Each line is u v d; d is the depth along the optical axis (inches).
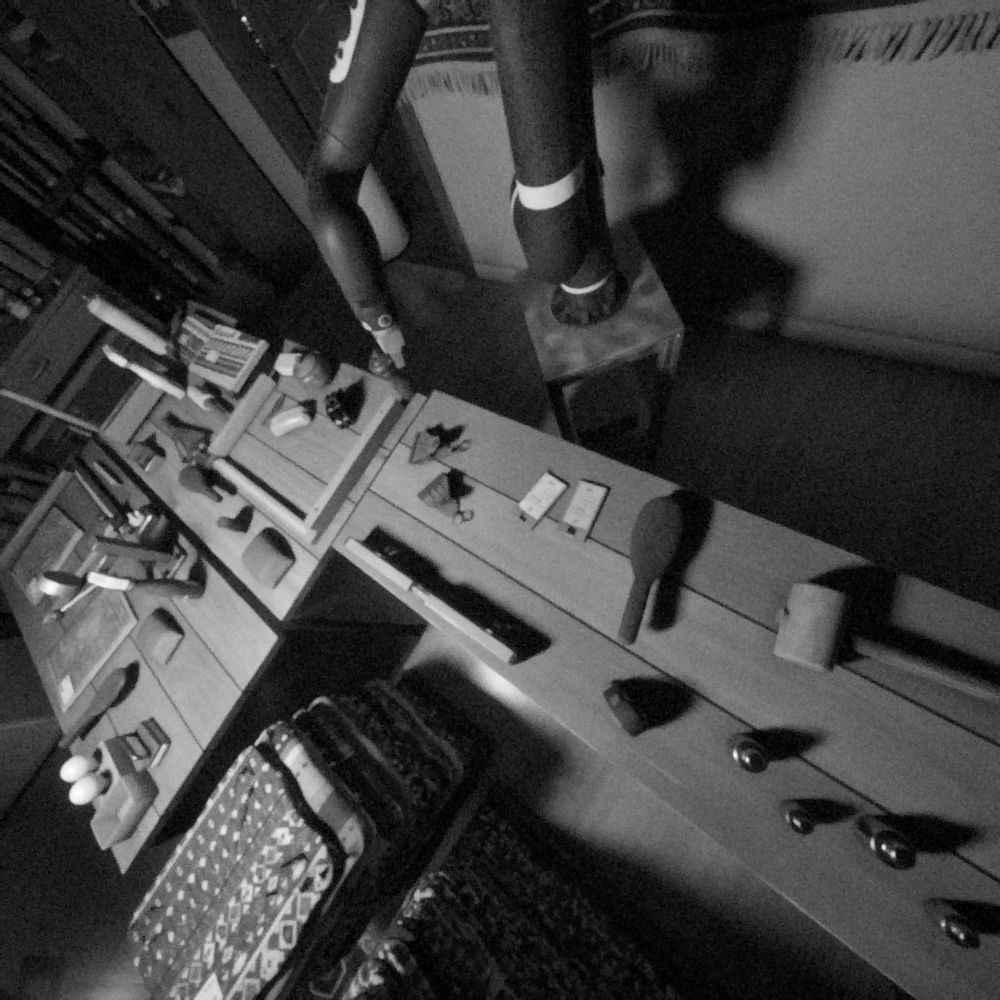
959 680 17.90
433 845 52.22
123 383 53.36
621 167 51.06
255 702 39.60
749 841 19.55
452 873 36.64
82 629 47.10
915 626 19.84
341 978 53.85
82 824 78.88
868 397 53.14
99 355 96.60
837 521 50.09
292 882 30.00
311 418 43.04
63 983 69.17
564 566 27.04
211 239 114.16
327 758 37.02
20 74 90.46
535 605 26.91
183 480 45.61
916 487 48.32
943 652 19.19
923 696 18.97
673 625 23.63
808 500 51.92
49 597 52.43
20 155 87.67
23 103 92.42
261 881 30.91
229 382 46.30
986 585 43.47
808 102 36.98
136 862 35.49
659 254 59.04
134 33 71.39
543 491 29.04
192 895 32.57
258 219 98.75
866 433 51.94
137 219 105.87
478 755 53.69
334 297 104.30
